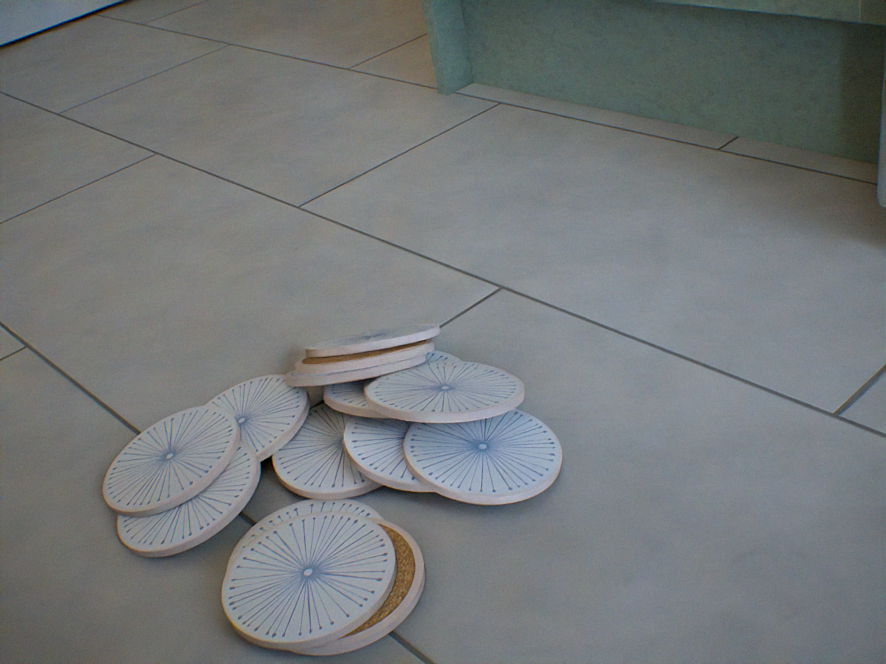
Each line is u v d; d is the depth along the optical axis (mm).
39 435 806
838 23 901
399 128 1215
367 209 1046
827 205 894
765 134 1012
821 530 589
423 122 1218
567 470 668
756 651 529
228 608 588
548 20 1154
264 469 723
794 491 618
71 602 645
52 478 756
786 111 982
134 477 715
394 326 851
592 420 706
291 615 575
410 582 590
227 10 1825
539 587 589
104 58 1698
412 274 918
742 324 769
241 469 688
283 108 1344
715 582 571
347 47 1518
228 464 698
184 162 1243
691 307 799
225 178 1179
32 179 1284
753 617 547
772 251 847
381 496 678
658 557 593
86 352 902
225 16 1792
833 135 957
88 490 737
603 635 554
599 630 557
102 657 602
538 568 602
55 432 806
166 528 667
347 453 672
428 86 1319
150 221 1114
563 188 1009
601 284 850
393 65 1413
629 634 551
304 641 559
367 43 1518
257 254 1004
